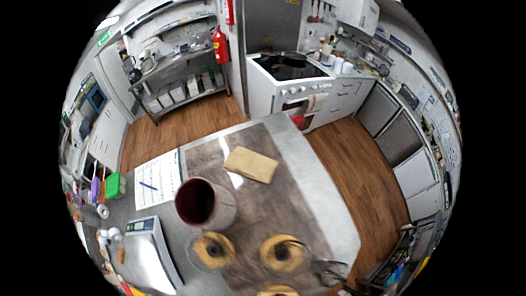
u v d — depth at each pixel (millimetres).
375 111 1376
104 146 915
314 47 1106
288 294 190
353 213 1084
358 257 775
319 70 907
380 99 1204
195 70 1856
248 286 227
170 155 452
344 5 501
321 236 313
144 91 2527
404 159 1017
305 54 1003
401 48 498
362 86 1149
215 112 1835
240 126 531
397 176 1171
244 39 847
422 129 634
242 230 332
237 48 952
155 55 1193
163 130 1681
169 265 209
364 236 908
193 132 1644
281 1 563
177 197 206
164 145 1535
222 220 232
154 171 412
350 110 1582
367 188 1219
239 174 425
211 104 1937
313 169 434
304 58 1005
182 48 1261
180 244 287
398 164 1148
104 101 887
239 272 256
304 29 881
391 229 841
